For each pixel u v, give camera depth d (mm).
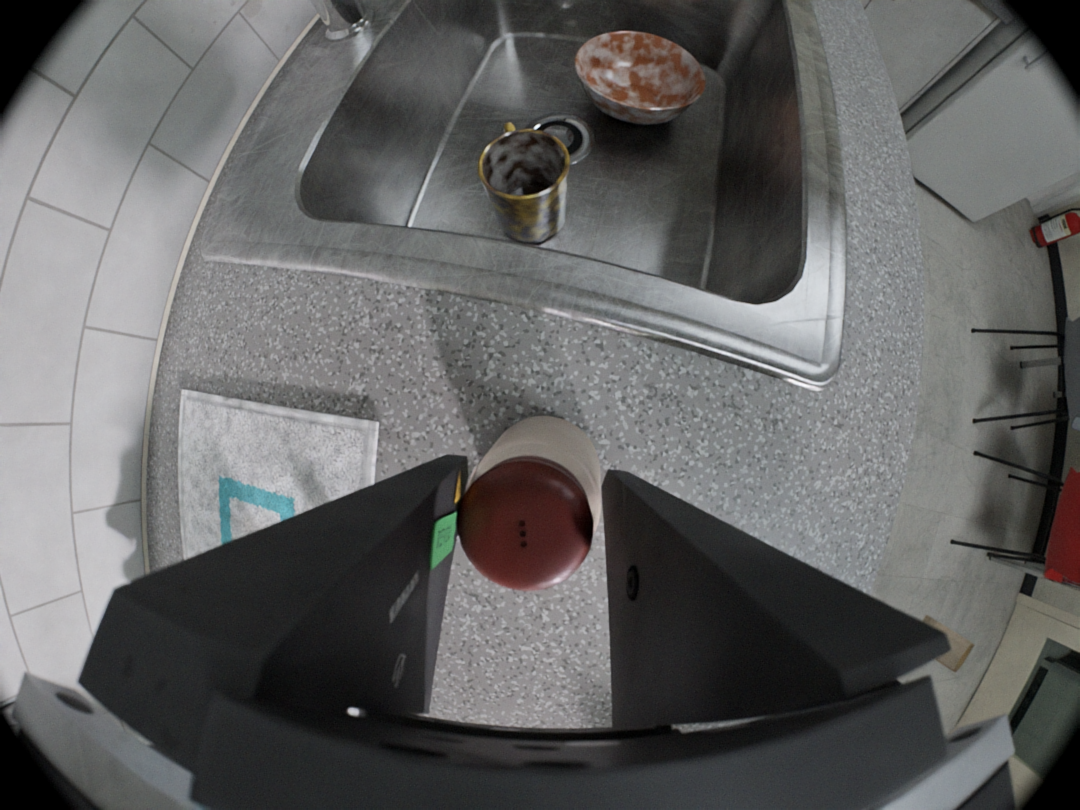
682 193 369
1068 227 662
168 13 87
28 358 98
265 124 216
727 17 273
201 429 214
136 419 208
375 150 283
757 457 199
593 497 122
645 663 60
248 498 211
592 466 138
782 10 199
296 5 186
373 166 291
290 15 188
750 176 284
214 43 141
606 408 203
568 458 122
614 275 201
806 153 194
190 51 126
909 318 192
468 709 207
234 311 217
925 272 1037
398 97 276
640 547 75
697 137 367
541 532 95
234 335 217
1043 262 956
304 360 213
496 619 206
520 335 206
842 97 193
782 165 225
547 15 341
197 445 214
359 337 211
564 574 96
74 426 145
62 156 78
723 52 325
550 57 377
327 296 212
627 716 62
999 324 1003
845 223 191
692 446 201
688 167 368
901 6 412
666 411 202
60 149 74
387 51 230
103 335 161
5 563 74
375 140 277
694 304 199
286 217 213
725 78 355
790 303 196
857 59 191
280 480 209
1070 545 439
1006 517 993
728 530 60
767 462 198
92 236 127
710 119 366
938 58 491
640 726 55
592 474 124
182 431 215
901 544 1043
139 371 204
